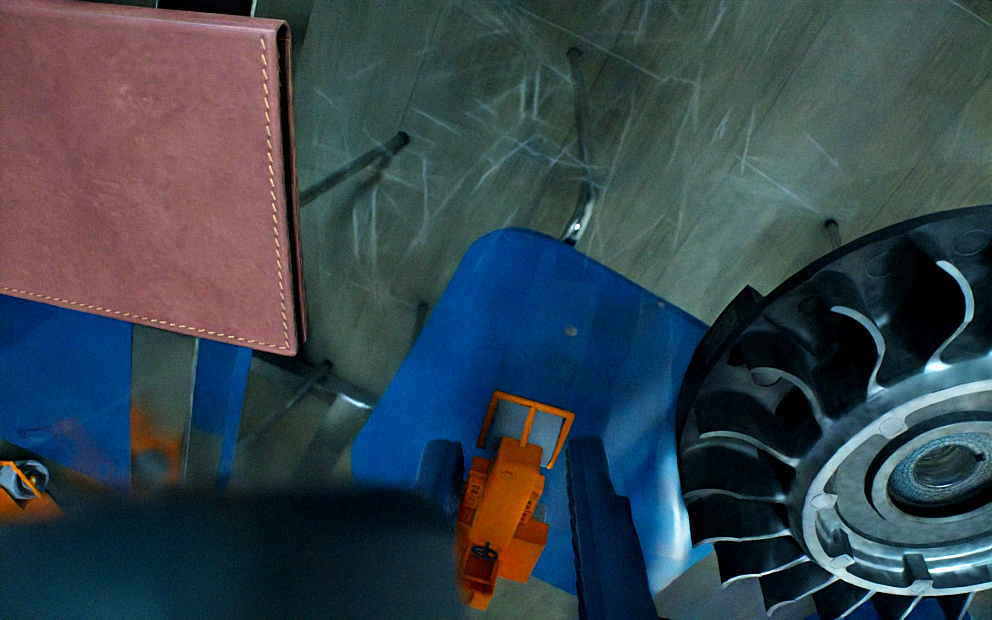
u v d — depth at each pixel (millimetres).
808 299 144
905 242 130
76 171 162
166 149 154
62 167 162
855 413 139
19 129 157
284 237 163
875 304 146
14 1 138
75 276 184
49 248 179
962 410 143
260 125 146
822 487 150
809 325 150
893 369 137
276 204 158
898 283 140
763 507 174
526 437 175
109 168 160
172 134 151
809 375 143
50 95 150
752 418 151
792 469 157
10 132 158
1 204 173
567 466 179
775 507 174
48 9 138
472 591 192
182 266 174
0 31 142
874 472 156
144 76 143
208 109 146
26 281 189
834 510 167
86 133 155
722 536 167
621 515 149
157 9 137
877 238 131
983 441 150
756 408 155
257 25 134
